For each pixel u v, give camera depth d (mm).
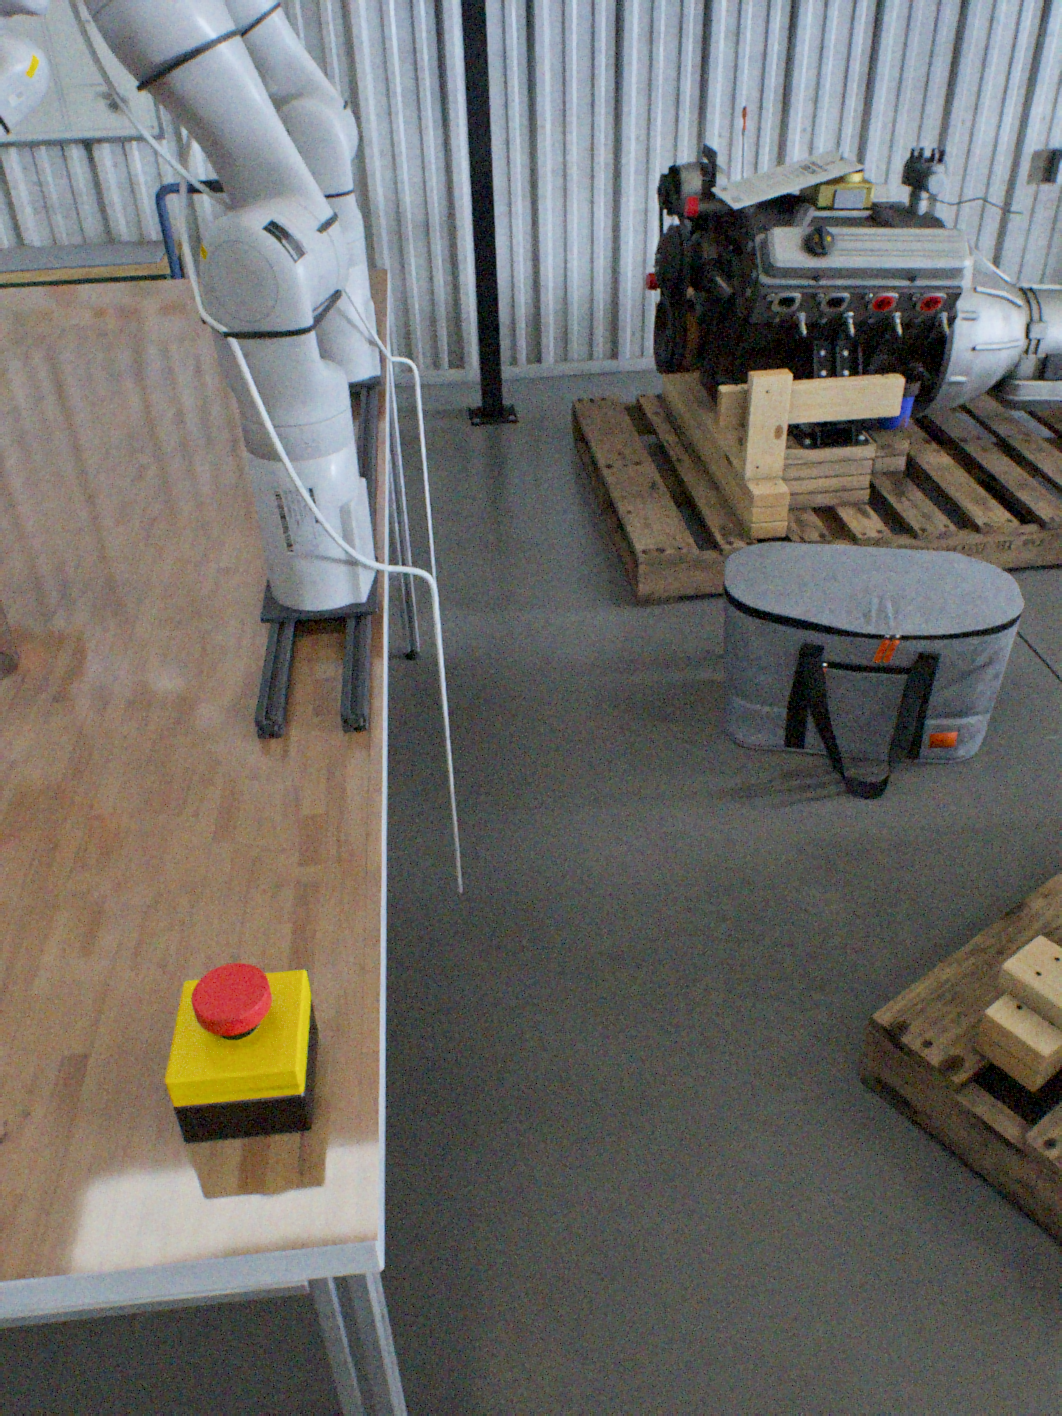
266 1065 590
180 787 863
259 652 1016
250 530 1215
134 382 1602
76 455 1393
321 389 912
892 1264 1377
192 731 922
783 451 2595
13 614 1082
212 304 885
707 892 1896
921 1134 1519
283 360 890
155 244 3458
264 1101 600
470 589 2746
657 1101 1571
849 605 2016
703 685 2390
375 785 860
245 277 855
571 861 1965
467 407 3710
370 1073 649
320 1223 576
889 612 2000
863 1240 1403
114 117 3319
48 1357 1313
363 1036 670
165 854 803
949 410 3244
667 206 2820
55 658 1017
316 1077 647
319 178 1360
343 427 953
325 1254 570
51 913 758
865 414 2611
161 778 873
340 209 1384
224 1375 1292
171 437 1433
